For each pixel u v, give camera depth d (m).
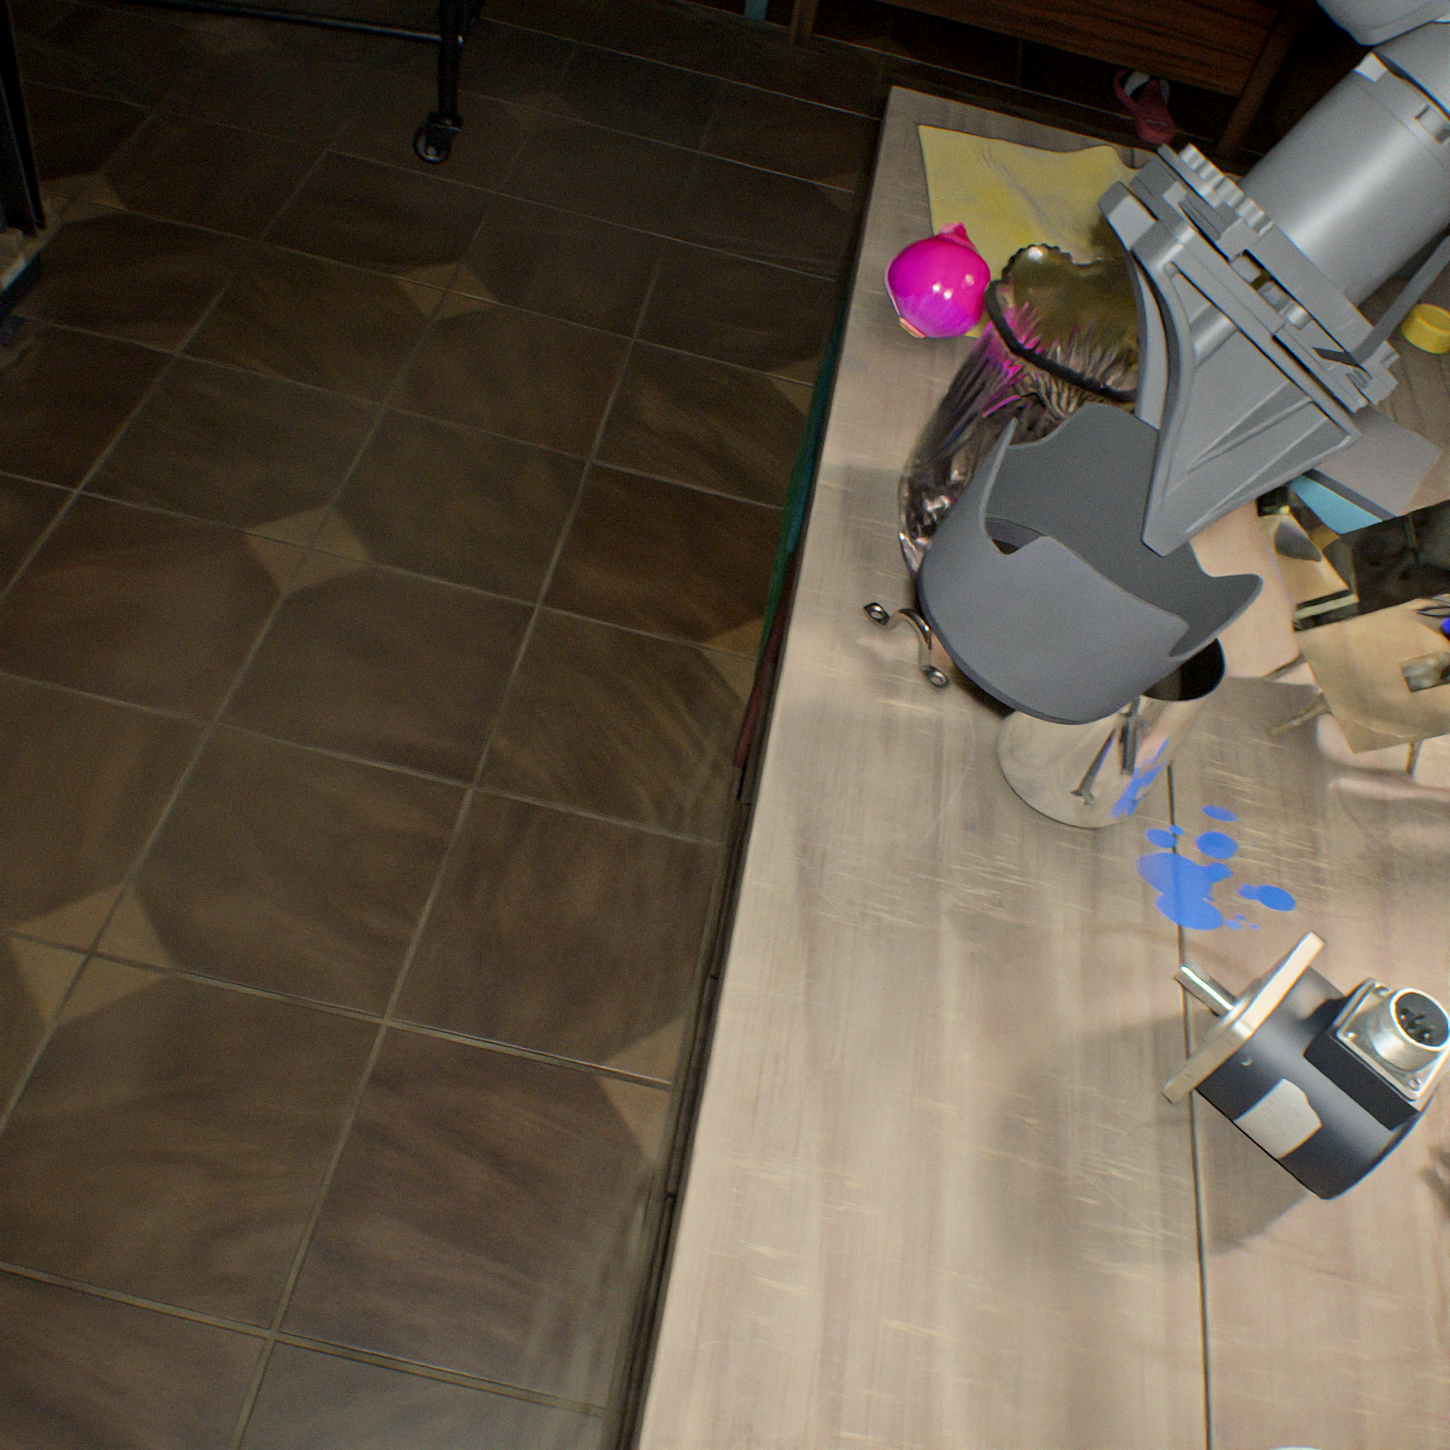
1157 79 2.934
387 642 1.580
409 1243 1.172
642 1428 0.426
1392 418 0.859
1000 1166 0.499
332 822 1.417
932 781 0.607
